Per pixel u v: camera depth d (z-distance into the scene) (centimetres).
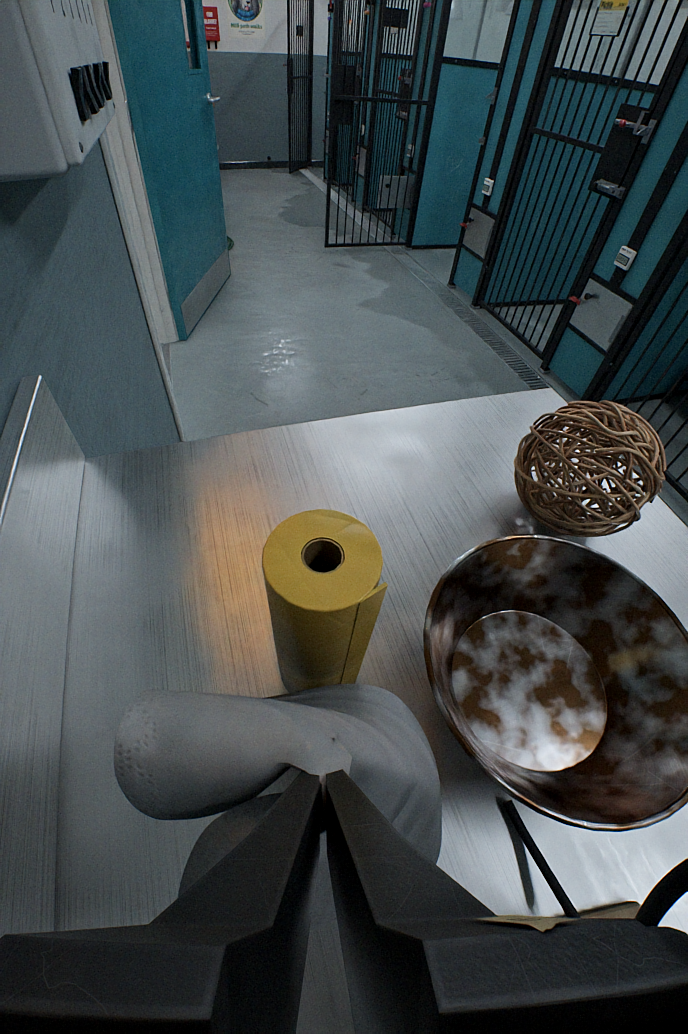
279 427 44.8
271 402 191.1
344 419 46.1
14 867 17.3
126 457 40.9
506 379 214.3
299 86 463.5
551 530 37.5
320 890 12.6
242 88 450.5
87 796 22.8
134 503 37.2
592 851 22.1
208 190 221.6
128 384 77.0
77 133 30.2
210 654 28.9
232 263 297.3
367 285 281.1
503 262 246.9
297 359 215.5
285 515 37.2
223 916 5.1
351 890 6.4
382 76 317.8
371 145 352.1
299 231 350.9
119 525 35.6
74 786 23.1
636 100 192.1
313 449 42.8
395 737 15.3
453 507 38.7
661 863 21.7
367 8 292.7
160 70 153.1
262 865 6.1
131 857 21.1
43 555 27.8
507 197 215.7
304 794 8.4
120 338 76.3
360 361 217.1
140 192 166.5
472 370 217.8
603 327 178.6
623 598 27.9
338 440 43.9
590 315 183.8
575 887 21.0
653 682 25.3
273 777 10.8
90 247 63.3
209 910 5.2
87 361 53.0
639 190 148.2
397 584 33.3
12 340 32.5
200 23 178.4
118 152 152.9
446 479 41.0
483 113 269.6
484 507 38.9
